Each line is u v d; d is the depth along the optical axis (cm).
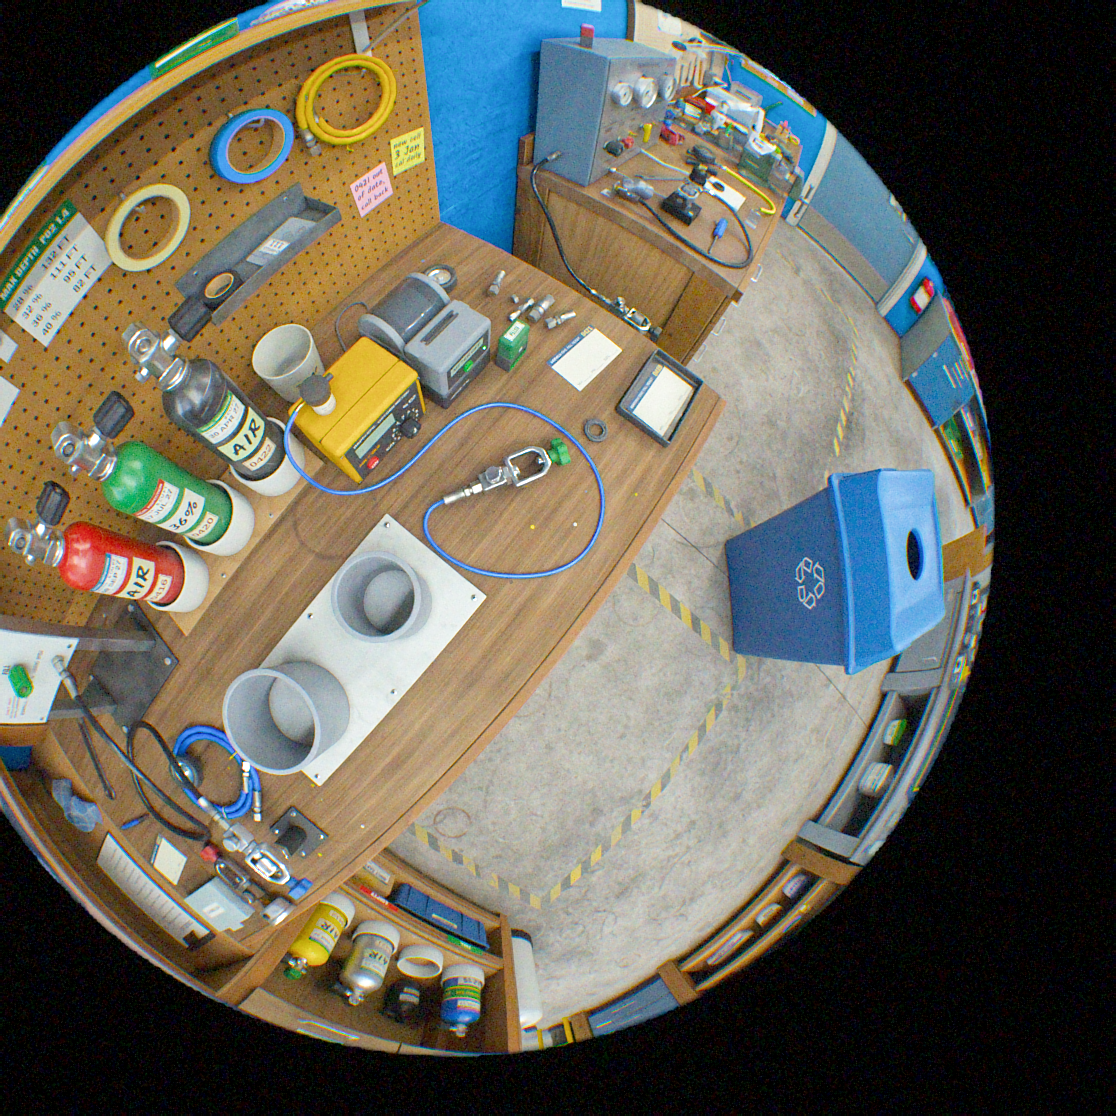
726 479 154.7
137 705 57.5
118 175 24.0
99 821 50.9
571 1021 80.8
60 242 23.5
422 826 130.2
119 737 56.5
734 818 120.9
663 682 138.5
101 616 62.1
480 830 129.0
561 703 139.2
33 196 8.2
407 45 34.7
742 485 153.8
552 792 131.4
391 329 56.7
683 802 125.9
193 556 59.7
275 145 36.5
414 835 129.3
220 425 44.4
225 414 44.1
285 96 32.2
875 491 67.5
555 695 140.0
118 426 33.5
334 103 38.4
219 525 55.9
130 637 53.9
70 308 31.0
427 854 127.0
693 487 154.6
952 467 146.9
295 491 64.3
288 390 64.2
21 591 42.8
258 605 61.7
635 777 130.6
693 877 115.0
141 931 38.0
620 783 130.5
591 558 61.3
